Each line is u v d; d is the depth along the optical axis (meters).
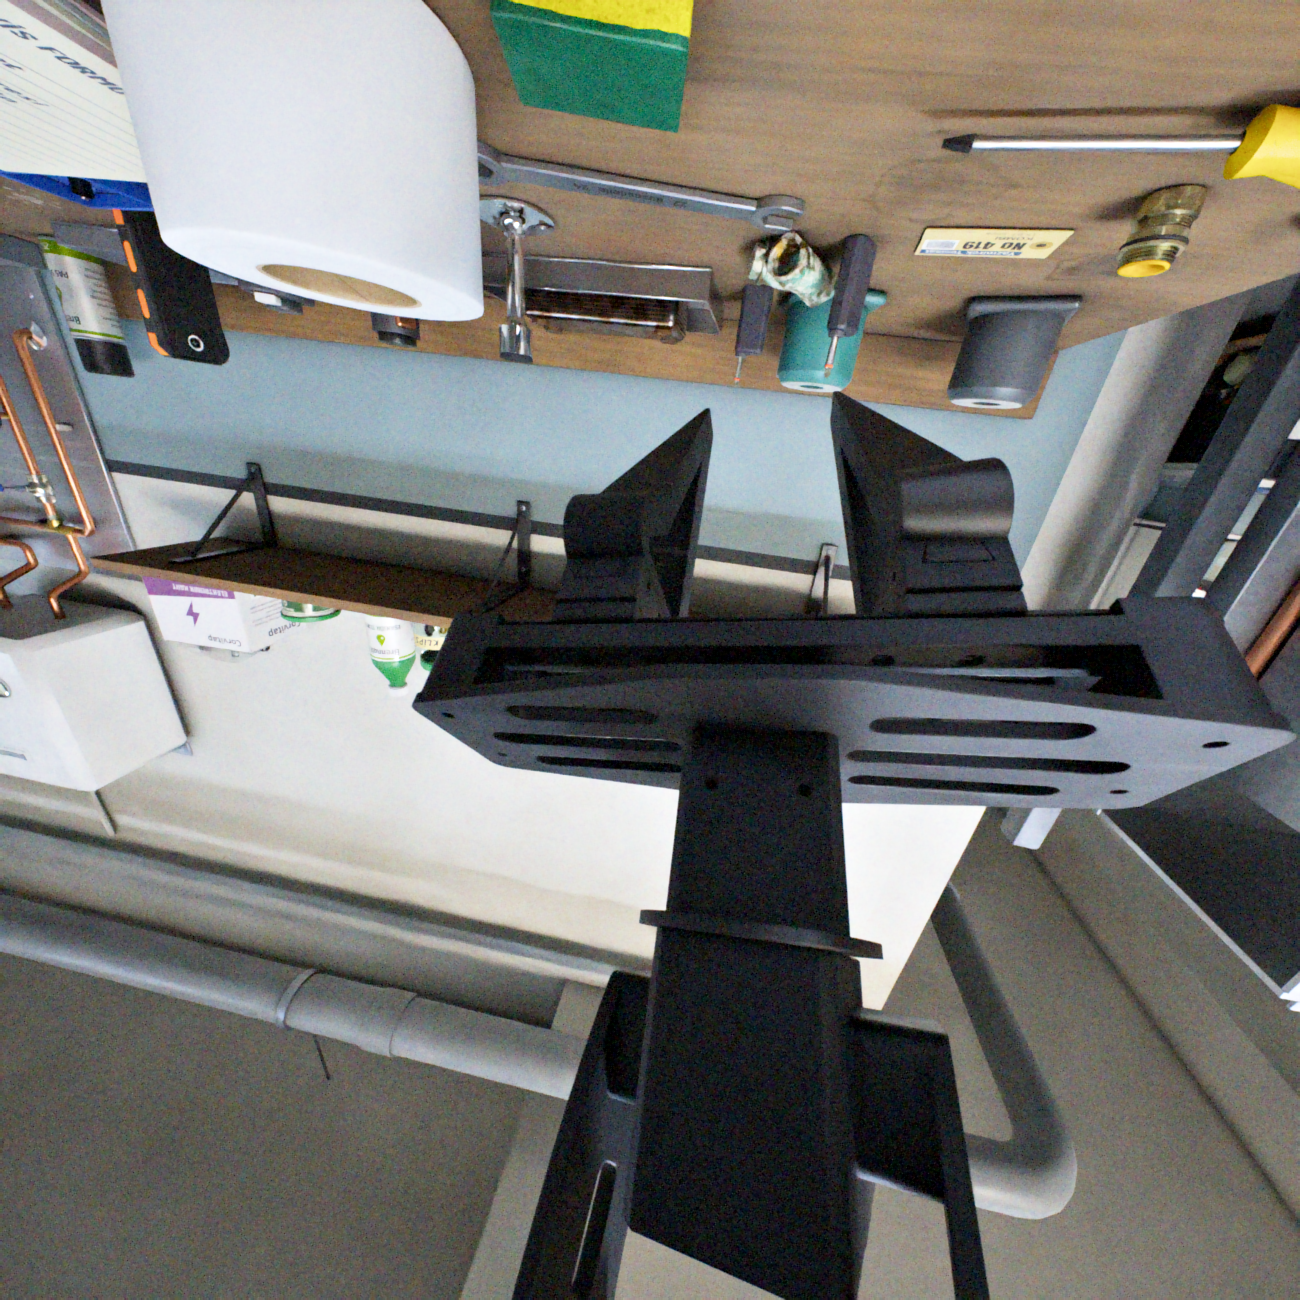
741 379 0.689
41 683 0.910
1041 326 0.461
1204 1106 1.483
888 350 0.649
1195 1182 1.313
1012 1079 1.116
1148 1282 1.134
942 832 0.968
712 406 0.727
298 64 0.193
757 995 0.067
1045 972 1.835
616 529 0.107
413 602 0.745
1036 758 0.089
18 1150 1.122
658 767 0.120
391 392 0.793
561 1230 0.066
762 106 0.251
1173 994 1.660
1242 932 0.489
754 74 0.231
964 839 0.966
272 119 0.197
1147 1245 1.191
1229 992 1.564
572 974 1.354
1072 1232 1.197
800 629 0.091
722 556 0.815
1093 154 0.256
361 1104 1.264
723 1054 0.065
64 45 0.237
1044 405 0.662
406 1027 1.078
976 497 0.089
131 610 1.072
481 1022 1.099
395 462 0.840
